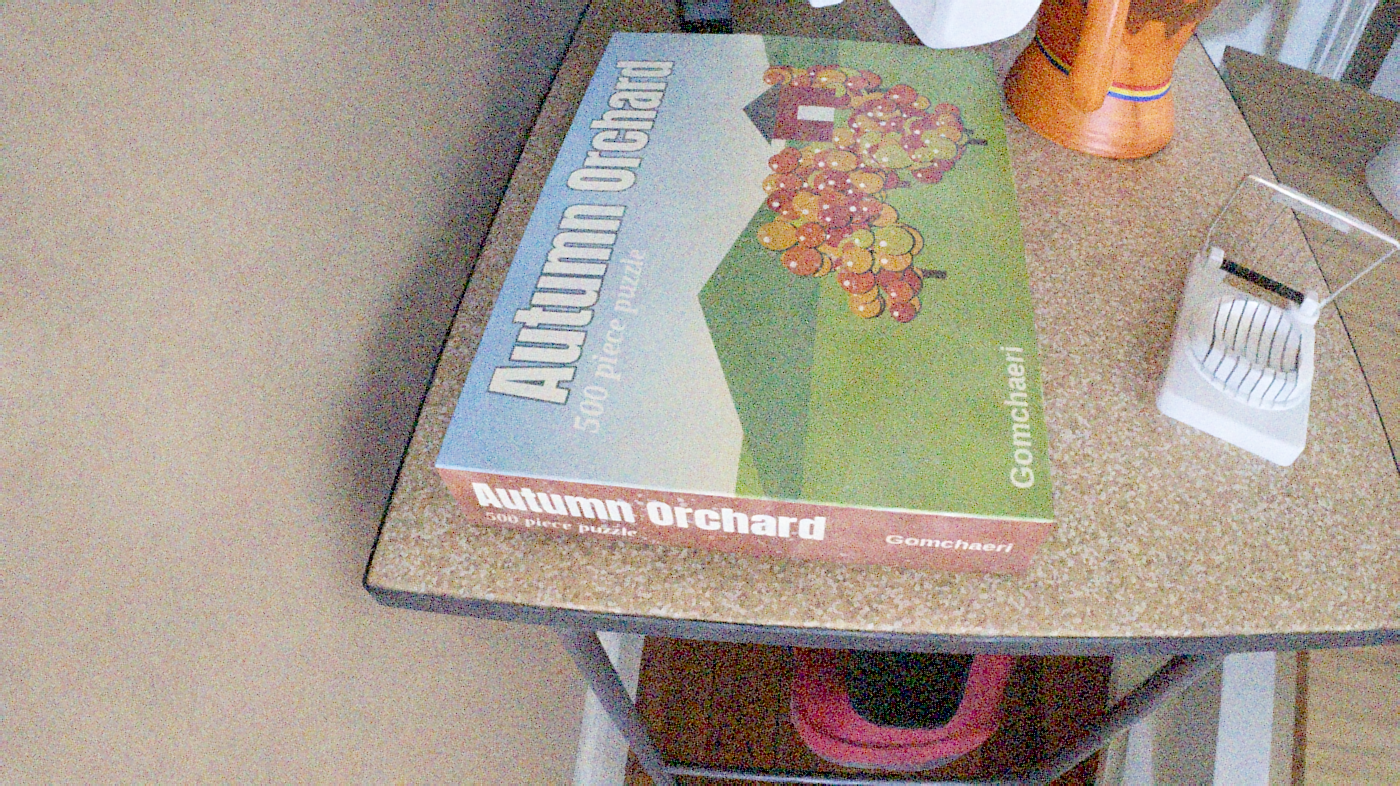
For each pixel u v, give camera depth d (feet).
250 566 0.934
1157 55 1.390
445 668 1.557
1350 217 0.960
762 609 1.047
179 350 0.788
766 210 1.210
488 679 1.797
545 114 1.674
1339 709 1.434
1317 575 1.030
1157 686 1.635
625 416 1.005
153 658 0.742
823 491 0.939
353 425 1.192
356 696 1.201
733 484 0.947
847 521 0.956
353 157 1.124
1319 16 4.328
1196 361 1.191
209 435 0.850
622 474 0.958
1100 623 1.016
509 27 1.673
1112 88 1.464
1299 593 1.017
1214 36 4.657
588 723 2.667
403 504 1.146
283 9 0.889
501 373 1.049
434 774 1.489
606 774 2.792
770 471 0.956
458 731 1.618
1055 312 1.321
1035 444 0.966
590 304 1.112
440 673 1.533
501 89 1.674
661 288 1.125
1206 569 1.049
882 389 1.018
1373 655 1.493
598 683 1.778
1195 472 1.139
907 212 1.202
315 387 1.080
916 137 1.308
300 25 0.934
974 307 1.092
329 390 1.118
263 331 0.948
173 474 0.786
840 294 1.110
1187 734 2.570
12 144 0.532
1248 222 1.454
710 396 1.019
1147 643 1.004
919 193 1.226
